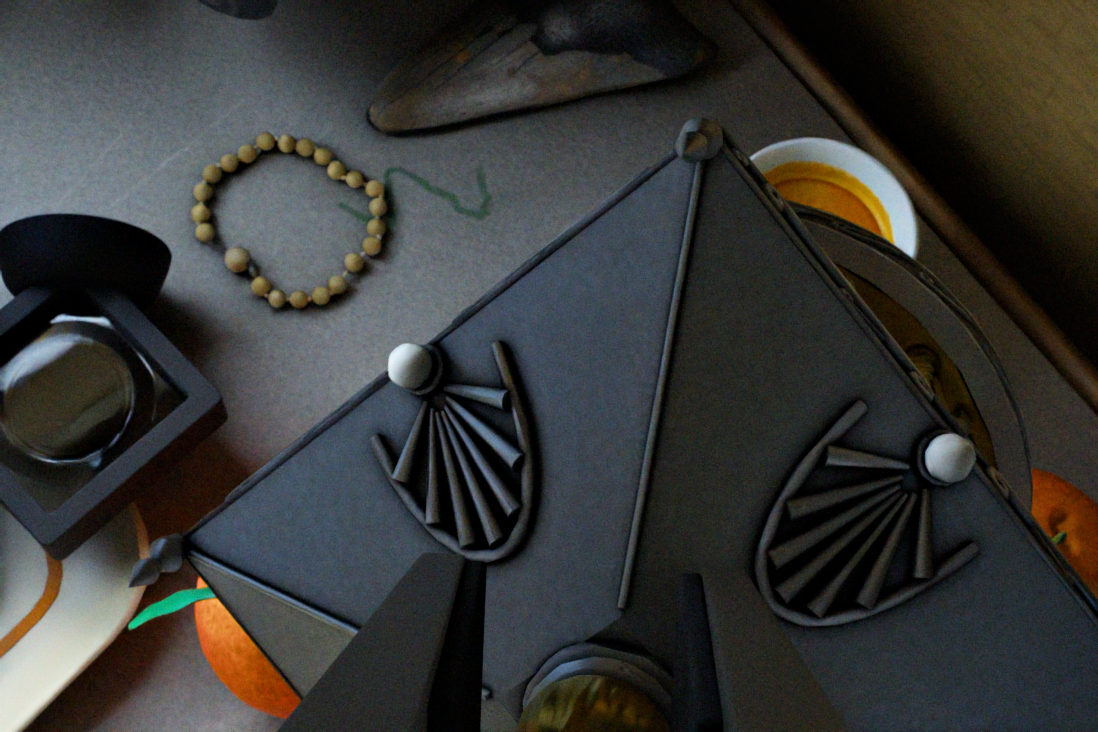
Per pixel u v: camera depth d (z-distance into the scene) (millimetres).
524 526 172
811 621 167
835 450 167
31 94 620
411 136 622
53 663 544
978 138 654
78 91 621
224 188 611
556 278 176
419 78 617
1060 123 605
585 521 169
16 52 625
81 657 537
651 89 634
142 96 622
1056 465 592
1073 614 172
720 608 144
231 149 616
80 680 551
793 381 169
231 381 587
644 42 622
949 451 166
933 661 170
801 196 581
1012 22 594
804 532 167
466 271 605
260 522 192
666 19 624
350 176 609
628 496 167
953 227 620
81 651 540
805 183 583
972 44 621
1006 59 609
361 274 603
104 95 621
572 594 169
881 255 209
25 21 630
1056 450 594
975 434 213
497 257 608
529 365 176
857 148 573
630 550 165
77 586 555
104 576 554
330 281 595
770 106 634
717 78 636
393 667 126
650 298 169
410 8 640
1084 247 637
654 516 166
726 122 630
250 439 580
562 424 173
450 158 620
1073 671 171
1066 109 597
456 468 178
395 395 185
